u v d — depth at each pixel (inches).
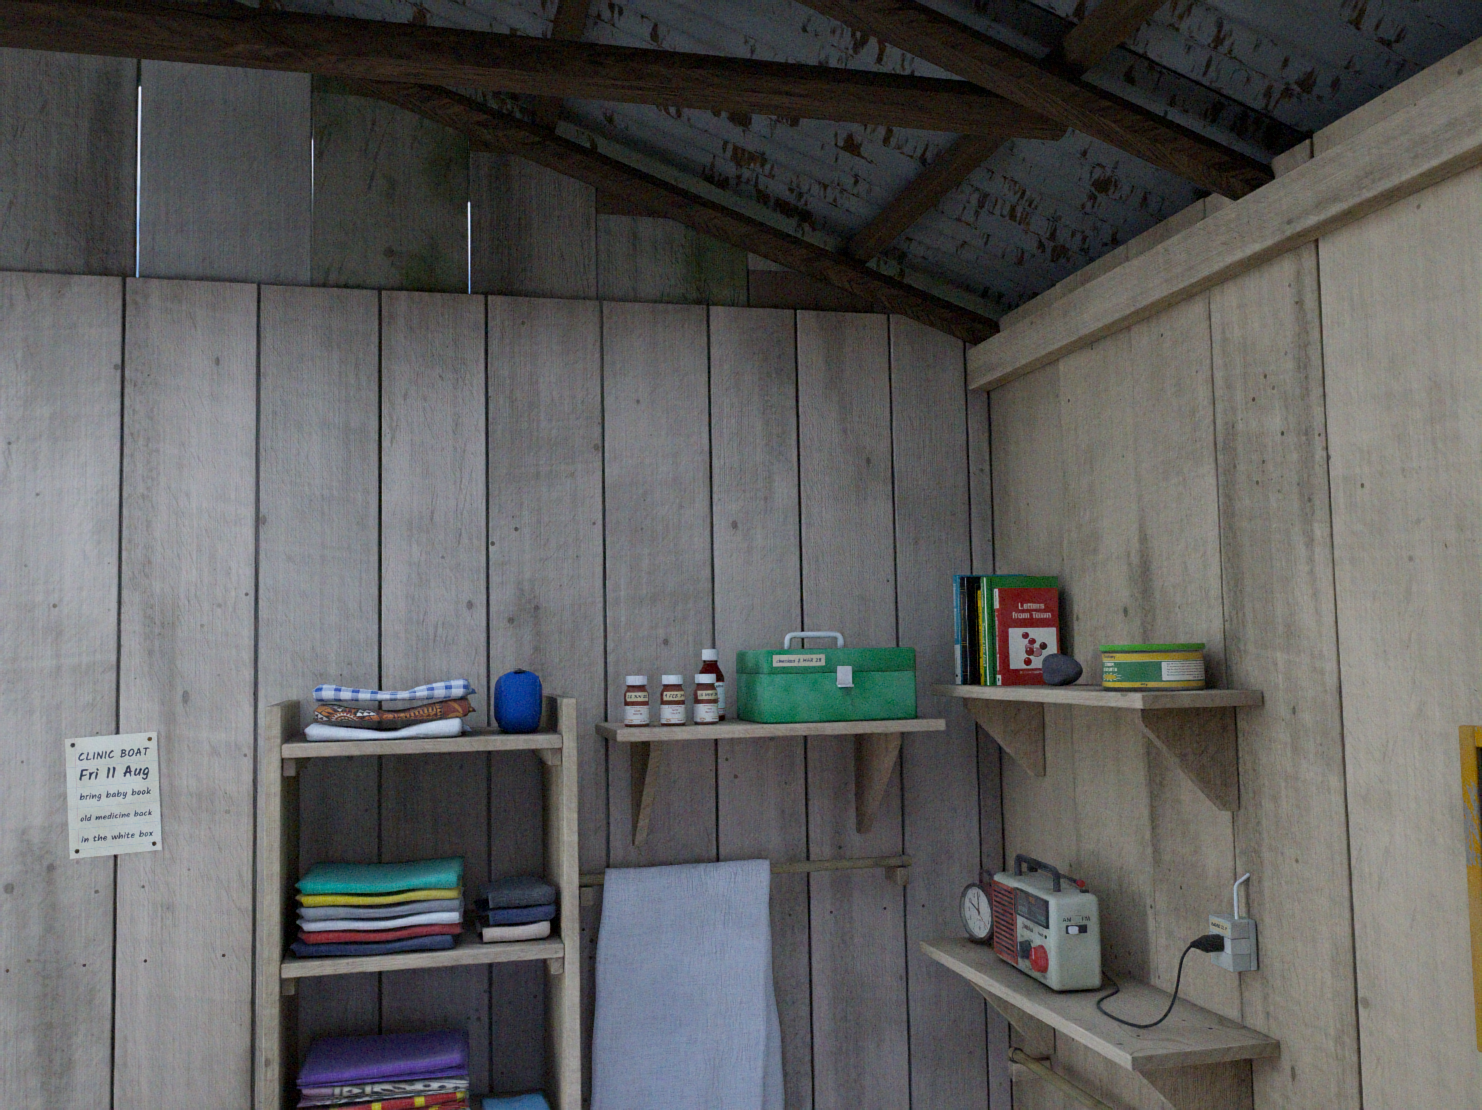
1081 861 100.43
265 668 99.46
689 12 87.73
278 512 100.54
